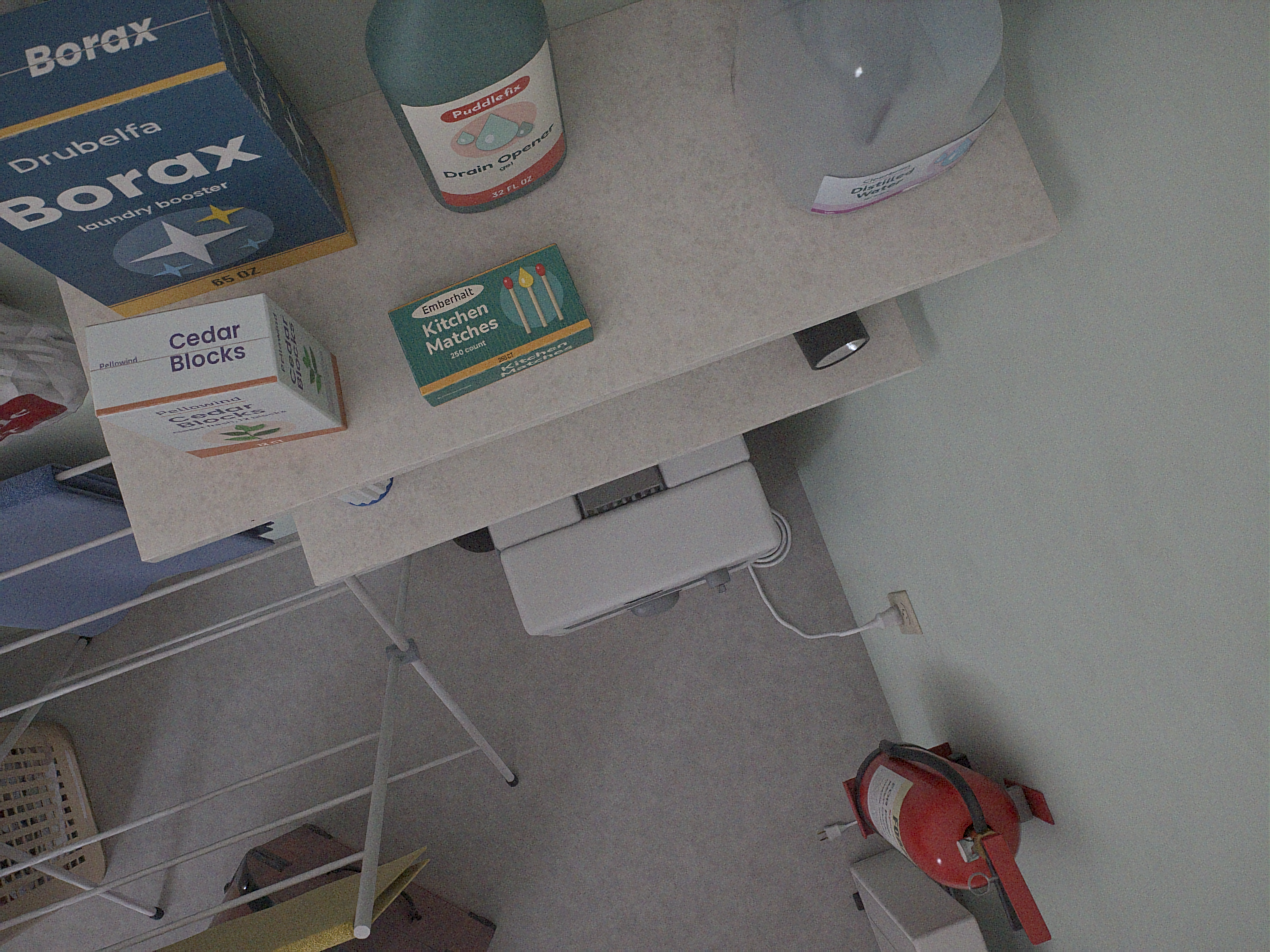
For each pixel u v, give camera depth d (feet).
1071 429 2.949
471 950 5.958
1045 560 3.459
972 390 3.552
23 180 1.768
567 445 3.632
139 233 2.056
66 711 6.778
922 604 5.136
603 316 2.408
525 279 2.296
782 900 6.647
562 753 6.760
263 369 1.918
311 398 2.113
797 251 2.431
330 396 2.264
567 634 6.860
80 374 2.765
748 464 4.999
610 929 6.619
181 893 6.633
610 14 2.506
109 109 1.663
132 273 2.203
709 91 2.482
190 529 2.339
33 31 1.670
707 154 2.461
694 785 6.738
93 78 1.660
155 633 6.847
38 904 5.768
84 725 6.767
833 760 6.763
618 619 6.875
